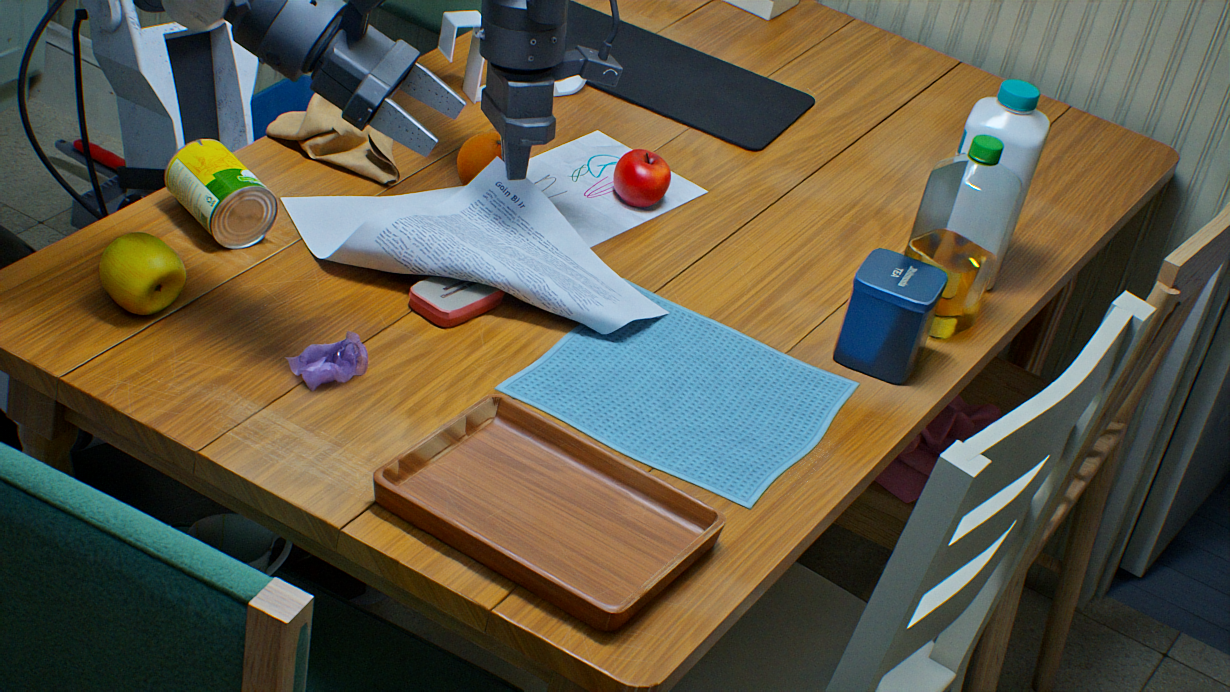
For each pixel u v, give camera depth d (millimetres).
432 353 2339
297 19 2130
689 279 2555
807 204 2749
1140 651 3400
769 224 2691
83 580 1802
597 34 3010
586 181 2690
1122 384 2597
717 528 2135
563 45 2426
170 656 1801
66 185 2660
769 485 2259
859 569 3433
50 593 1834
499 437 2227
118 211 2448
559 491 2174
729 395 2376
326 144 2605
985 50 3175
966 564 2189
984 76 3138
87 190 3897
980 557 2306
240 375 2246
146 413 2168
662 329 2457
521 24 2382
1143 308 2282
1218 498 3773
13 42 3931
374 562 2075
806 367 2447
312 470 2143
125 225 2428
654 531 2151
